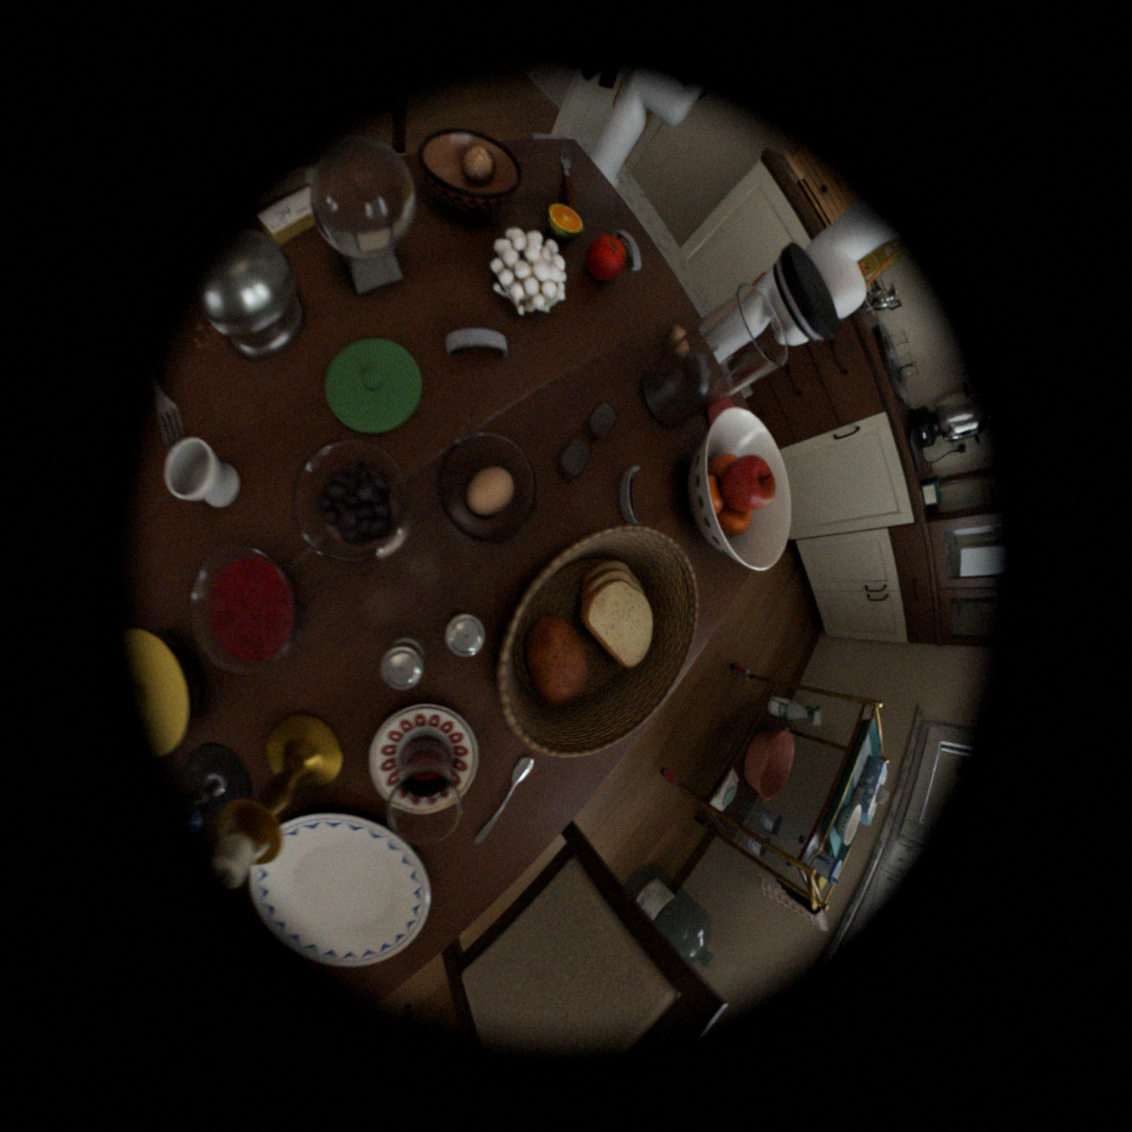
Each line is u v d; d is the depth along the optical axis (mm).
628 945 352
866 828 953
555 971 362
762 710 1318
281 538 262
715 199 1259
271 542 257
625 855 1256
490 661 341
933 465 1153
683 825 1405
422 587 317
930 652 1243
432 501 326
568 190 416
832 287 425
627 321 457
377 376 290
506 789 337
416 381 318
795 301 235
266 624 231
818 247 421
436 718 301
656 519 449
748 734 1269
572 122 1019
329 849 249
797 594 1922
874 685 1400
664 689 345
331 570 281
